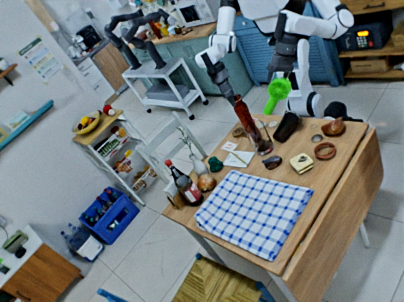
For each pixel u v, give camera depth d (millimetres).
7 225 2574
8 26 2359
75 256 2980
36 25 2481
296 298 1210
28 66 2493
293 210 1263
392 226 1805
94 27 5665
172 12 3533
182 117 3947
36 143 2624
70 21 5384
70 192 2876
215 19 3162
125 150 3168
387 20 2460
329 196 1283
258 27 1676
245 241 1267
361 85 2796
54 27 4951
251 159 1625
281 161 1515
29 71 2504
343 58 2923
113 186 3146
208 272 1623
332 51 2776
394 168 2063
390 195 1945
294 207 1271
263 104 3306
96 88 5267
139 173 3147
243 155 1667
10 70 2278
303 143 1532
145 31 4017
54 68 2621
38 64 2537
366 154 1402
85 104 2838
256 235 1268
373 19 2474
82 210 2978
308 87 1866
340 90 2883
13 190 2565
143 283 2369
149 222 2828
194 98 3726
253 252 1223
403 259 1656
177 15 3521
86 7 5375
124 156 3171
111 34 3718
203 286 1582
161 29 3623
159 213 2850
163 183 3145
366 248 1789
